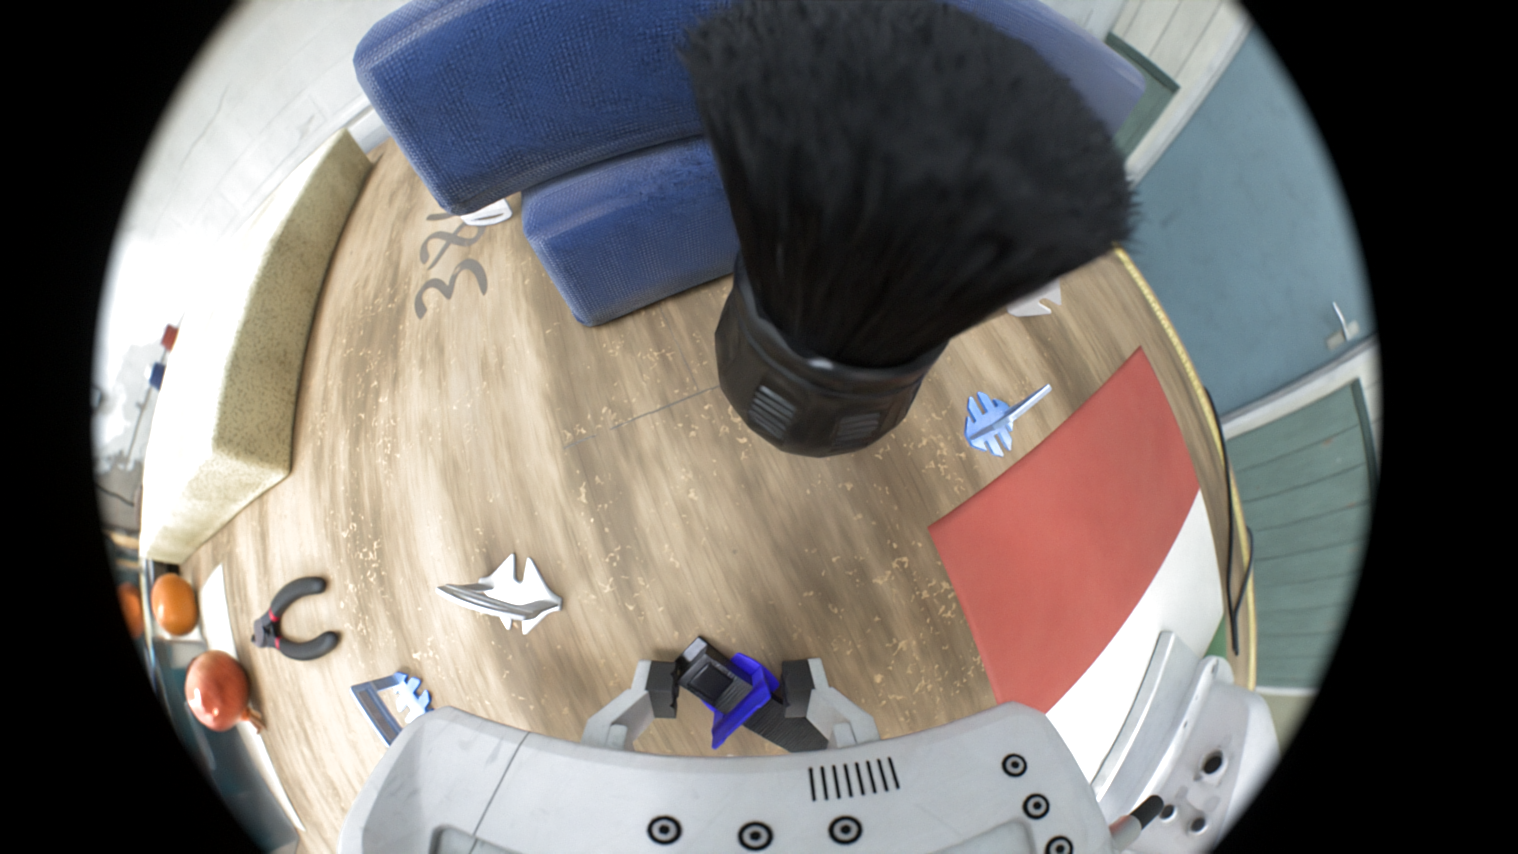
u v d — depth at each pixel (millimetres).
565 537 145
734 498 152
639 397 166
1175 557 130
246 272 118
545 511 148
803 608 137
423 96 54
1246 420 467
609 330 178
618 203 115
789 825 50
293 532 130
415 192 235
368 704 81
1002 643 127
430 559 137
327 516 138
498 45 53
